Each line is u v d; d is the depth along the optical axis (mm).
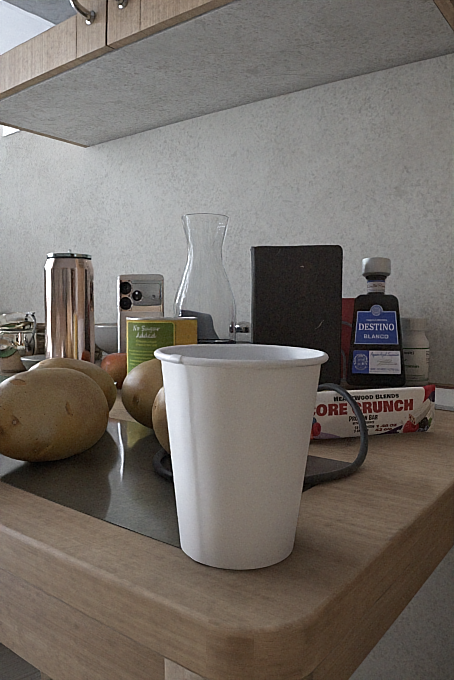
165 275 1179
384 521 288
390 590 384
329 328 762
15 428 360
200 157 1106
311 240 964
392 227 874
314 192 955
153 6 732
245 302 1056
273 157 1002
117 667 290
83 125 1150
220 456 225
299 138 968
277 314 781
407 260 862
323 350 766
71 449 387
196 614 200
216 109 1058
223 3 679
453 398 646
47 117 1097
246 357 290
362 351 741
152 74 893
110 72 884
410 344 772
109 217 1279
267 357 287
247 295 1052
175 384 232
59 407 375
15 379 379
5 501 313
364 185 899
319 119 942
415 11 685
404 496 326
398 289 874
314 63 848
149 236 1203
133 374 482
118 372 732
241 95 985
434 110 824
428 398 488
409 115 848
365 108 891
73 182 1355
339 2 669
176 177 1148
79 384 395
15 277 1530
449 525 508
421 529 299
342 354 837
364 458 388
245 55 823
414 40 764
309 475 347
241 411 220
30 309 1492
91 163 1310
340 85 915
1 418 360
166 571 233
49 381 384
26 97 987
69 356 747
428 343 781
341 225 928
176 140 1143
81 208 1340
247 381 218
